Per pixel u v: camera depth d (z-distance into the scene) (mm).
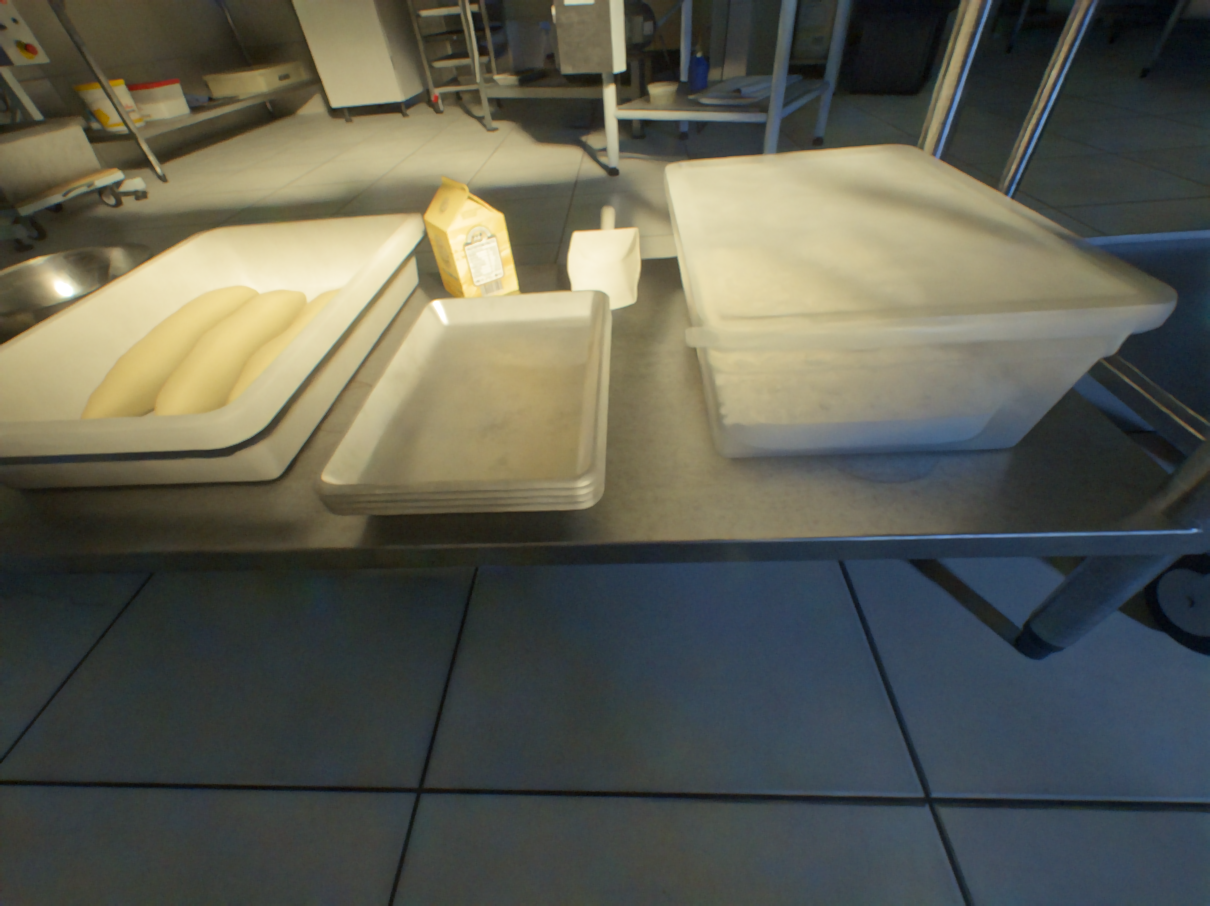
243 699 531
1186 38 3190
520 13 3534
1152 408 471
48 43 2484
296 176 2348
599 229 1494
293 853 429
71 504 455
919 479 396
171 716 524
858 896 381
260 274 768
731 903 383
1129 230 1196
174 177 2559
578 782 451
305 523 414
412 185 2053
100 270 768
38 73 2437
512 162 2205
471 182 2012
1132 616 520
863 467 410
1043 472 391
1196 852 383
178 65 3197
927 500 380
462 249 638
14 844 451
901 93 2604
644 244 1379
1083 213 1291
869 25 2522
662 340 582
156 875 425
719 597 574
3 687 564
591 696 505
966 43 552
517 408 463
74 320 547
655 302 653
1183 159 1531
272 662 560
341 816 446
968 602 545
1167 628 499
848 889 384
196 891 415
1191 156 1545
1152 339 539
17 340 502
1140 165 1522
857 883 386
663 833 418
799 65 3133
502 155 2322
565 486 352
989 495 378
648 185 1784
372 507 374
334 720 508
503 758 470
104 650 588
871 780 434
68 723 528
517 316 586
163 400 490
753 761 451
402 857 421
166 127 2472
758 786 437
